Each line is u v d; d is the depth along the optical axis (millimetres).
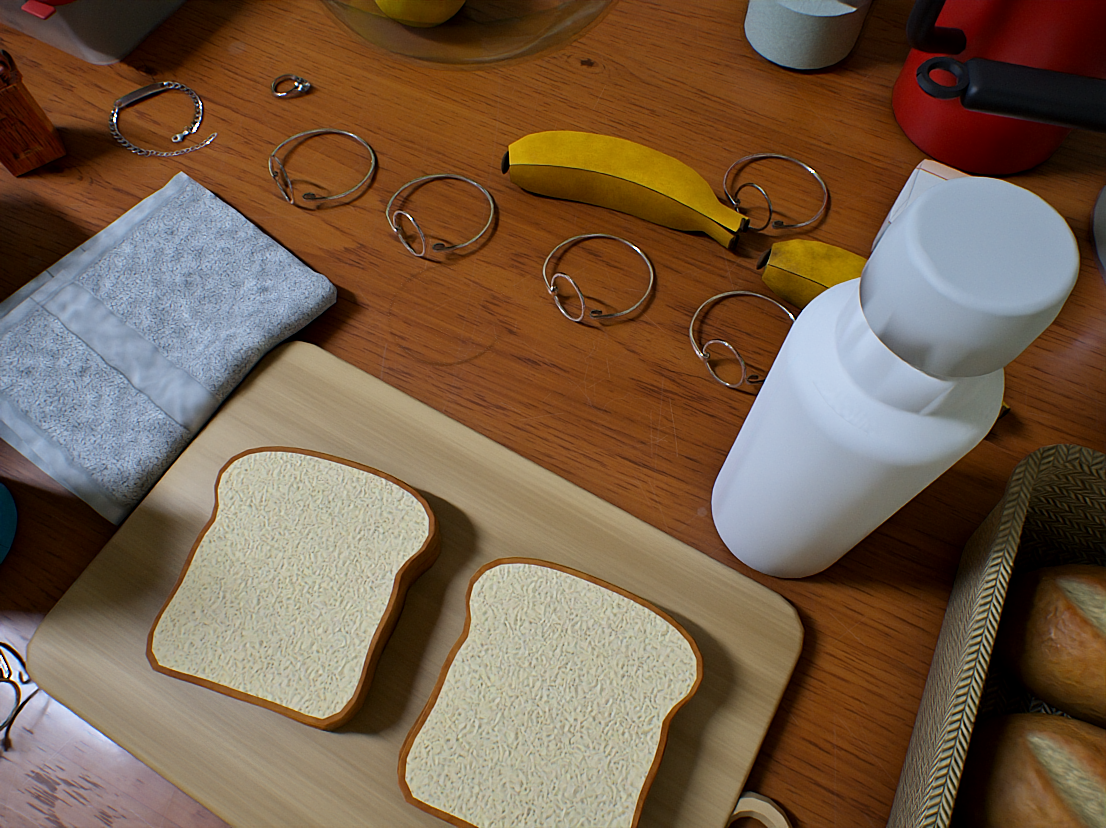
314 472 378
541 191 492
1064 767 317
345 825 337
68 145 519
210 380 415
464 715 331
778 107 531
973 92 370
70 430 414
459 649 343
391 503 371
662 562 385
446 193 501
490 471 406
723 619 373
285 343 439
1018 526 329
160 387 421
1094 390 440
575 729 329
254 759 348
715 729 353
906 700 371
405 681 362
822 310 269
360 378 429
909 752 352
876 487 273
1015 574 392
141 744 351
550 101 534
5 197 500
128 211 486
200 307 447
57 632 372
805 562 365
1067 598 346
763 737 352
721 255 479
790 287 448
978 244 206
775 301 463
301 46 557
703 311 463
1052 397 438
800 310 463
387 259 479
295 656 342
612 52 553
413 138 520
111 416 417
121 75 546
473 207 496
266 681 337
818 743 363
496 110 531
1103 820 306
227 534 365
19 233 488
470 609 350
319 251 482
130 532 393
